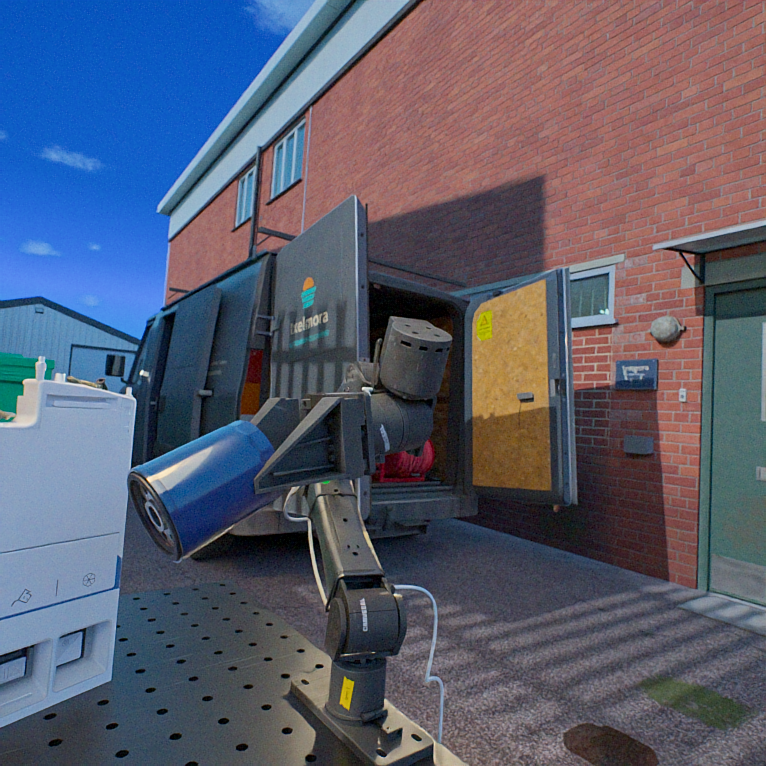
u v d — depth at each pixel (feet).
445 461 13.108
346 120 26.407
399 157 22.226
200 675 2.156
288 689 2.091
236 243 38.944
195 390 10.954
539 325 10.857
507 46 17.534
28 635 1.813
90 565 1.996
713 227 11.721
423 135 20.955
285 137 33.281
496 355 11.809
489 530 16.145
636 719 6.156
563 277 10.763
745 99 11.406
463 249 18.434
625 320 13.245
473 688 6.630
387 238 22.441
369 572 1.980
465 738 5.585
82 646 2.035
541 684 6.840
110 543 2.063
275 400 1.618
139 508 1.301
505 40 17.614
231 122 38.609
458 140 19.185
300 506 8.499
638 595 10.747
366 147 24.553
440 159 19.930
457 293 18.473
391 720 1.867
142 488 1.252
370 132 24.380
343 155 26.351
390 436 1.599
